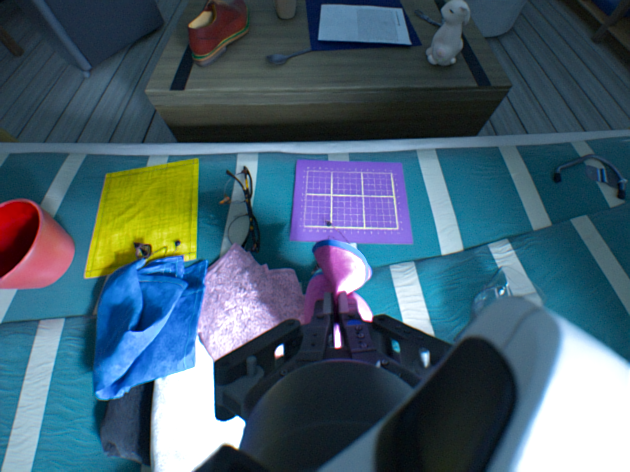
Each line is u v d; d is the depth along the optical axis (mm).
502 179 494
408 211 454
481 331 54
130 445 249
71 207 444
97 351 296
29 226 385
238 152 525
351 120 888
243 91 772
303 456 64
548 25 1762
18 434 266
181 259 398
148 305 329
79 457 260
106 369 272
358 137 961
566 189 480
